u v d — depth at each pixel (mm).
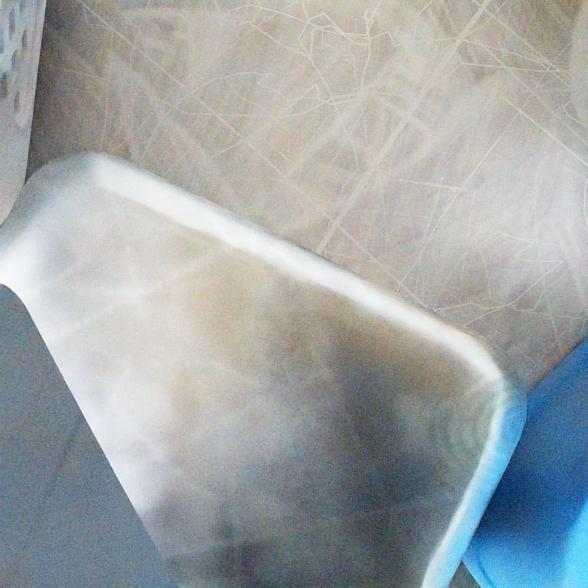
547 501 157
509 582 173
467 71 205
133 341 119
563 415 174
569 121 204
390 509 117
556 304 200
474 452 118
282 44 205
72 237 121
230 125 203
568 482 153
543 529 155
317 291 120
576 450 158
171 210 121
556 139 203
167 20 206
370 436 118
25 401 83
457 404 119
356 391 119
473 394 119
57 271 120
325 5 206
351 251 201
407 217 202
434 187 202
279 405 119
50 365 88
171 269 120
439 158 203
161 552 117
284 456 118
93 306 120
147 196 122
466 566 193
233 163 203
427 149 203
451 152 203
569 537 146
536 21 206
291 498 117
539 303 200
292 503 117
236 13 206
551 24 206
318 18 206
